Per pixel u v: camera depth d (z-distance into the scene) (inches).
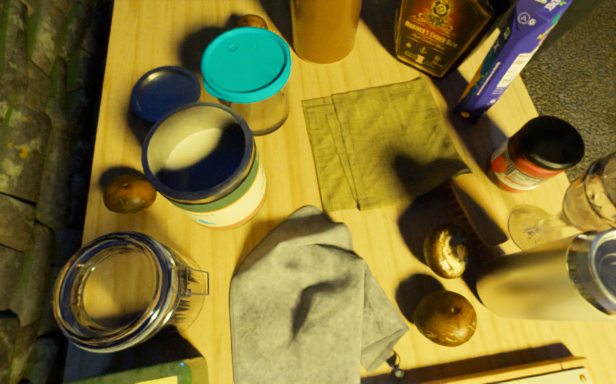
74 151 45.08
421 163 16.21
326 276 14.06
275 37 14.77
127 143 17.15
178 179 13.56
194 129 14.13
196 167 13.75
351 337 12.72
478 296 14.03
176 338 13.62
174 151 14.05
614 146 50.41
